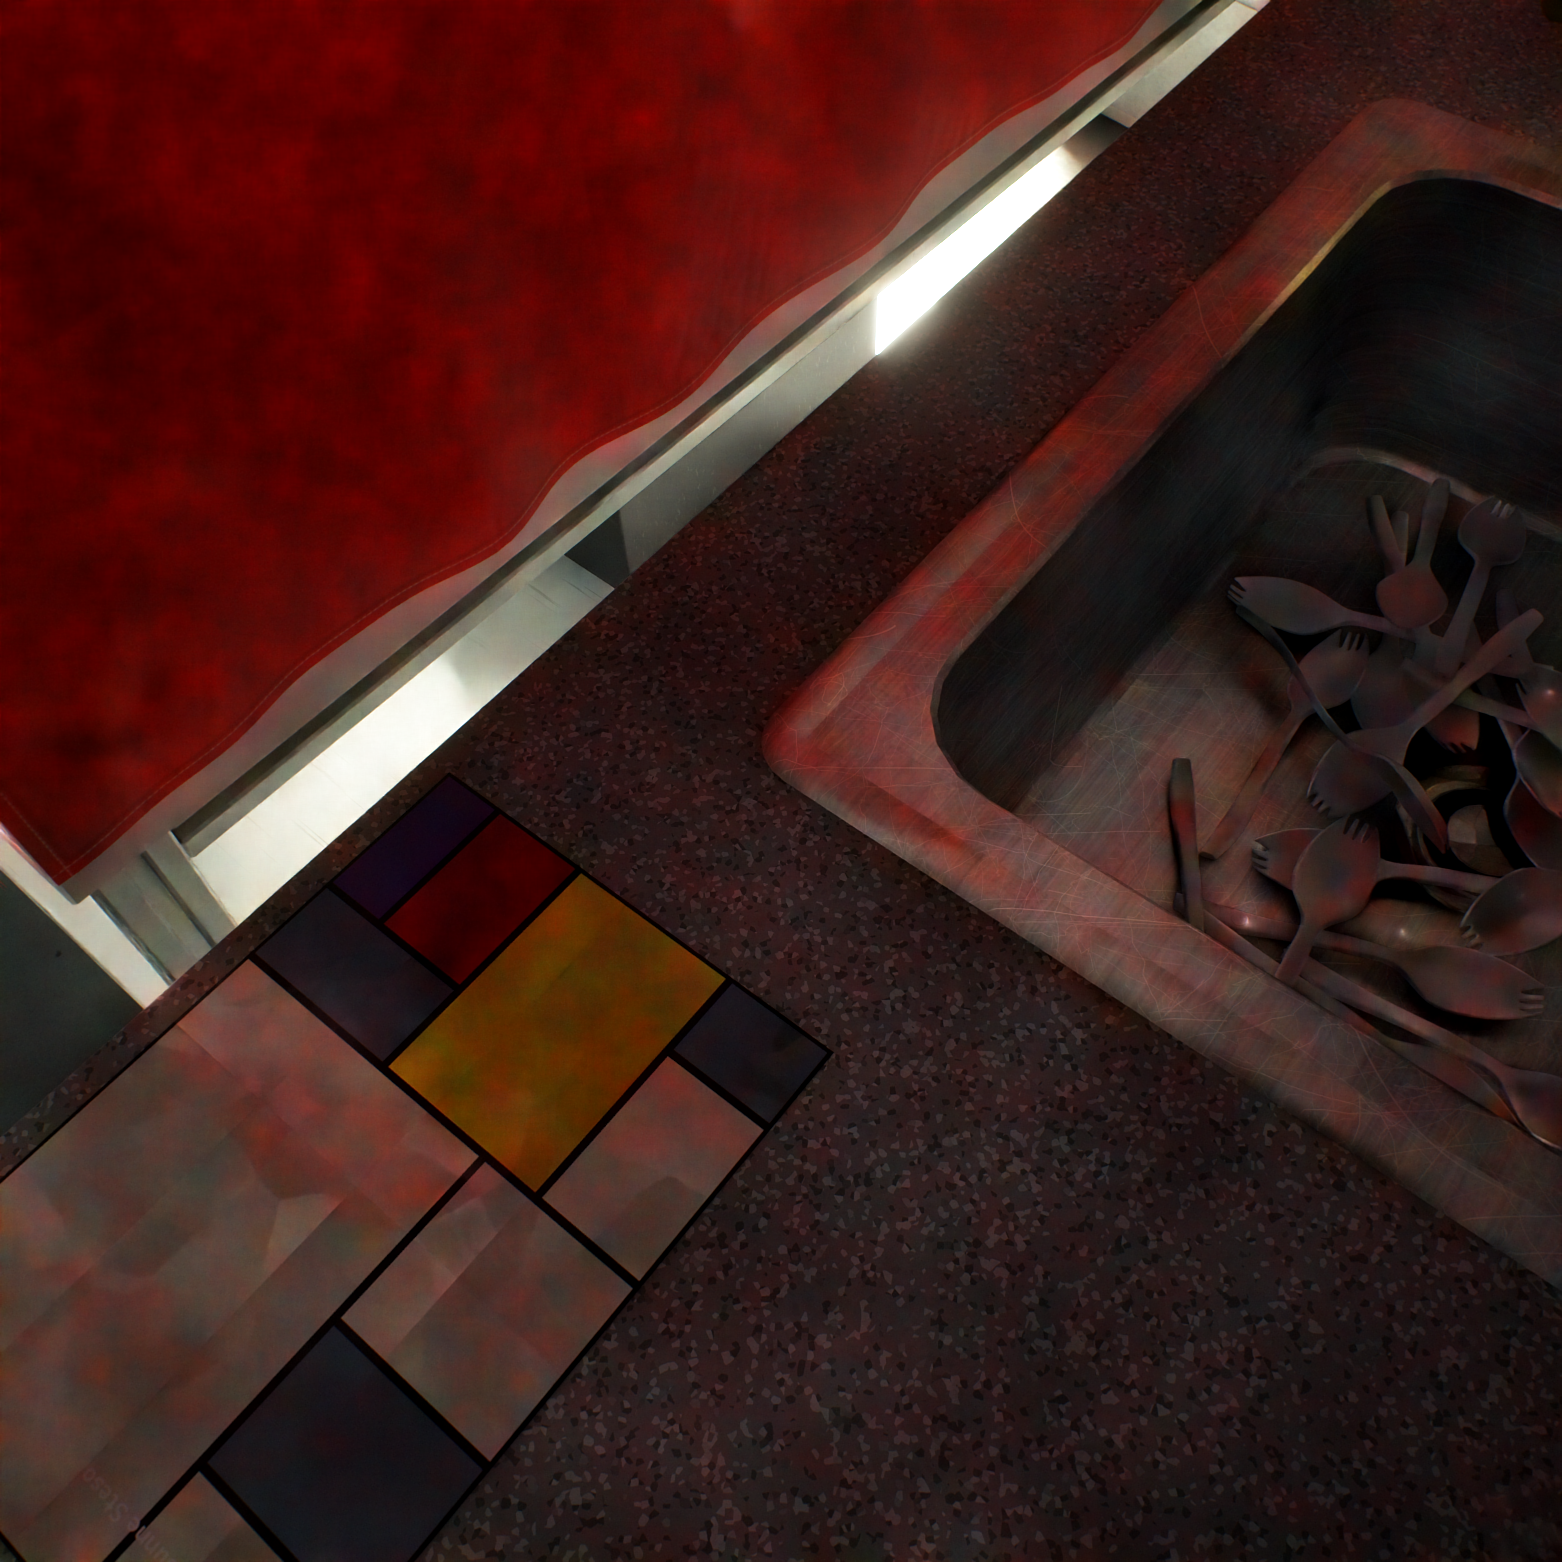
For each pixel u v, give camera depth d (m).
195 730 0.524
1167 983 0.471
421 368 0.510
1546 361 0.753
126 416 0.435
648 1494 0.394
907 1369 0.410
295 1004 0.477
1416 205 0.729
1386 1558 0.381
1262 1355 0.410
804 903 0.495
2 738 0.456
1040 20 0.728
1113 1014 0.469
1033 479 0.601
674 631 0.564
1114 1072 0.458
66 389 0.413
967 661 0.564
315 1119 0.455
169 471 0.460
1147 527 0.667
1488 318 0.758
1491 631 0.771
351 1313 0.421
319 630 0.556
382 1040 0.469
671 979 0.479
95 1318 0.422
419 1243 0.432
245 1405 0.408
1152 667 0.763
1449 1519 0.386
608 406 0.616
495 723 0.541
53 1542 0.390
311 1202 0.440
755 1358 0.413
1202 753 0.731
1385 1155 0.438
